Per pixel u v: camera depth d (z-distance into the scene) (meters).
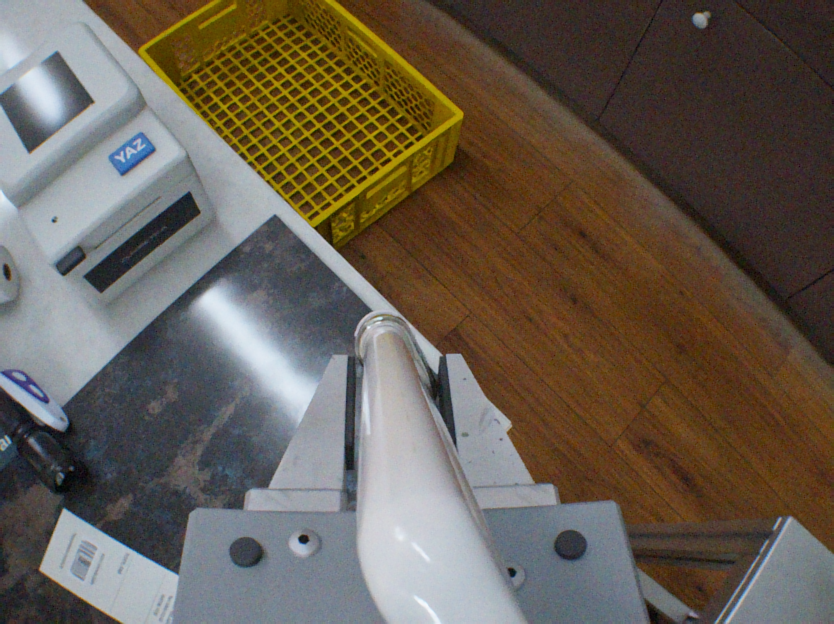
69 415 0.456
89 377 0.469
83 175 0.403
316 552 0.115
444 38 1.495
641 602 0.107
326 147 1.380
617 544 0.117
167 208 0.444
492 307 1.296
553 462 1.211
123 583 0.421
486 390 1.245
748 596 0.457
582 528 0.120
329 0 1.302
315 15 1.393
